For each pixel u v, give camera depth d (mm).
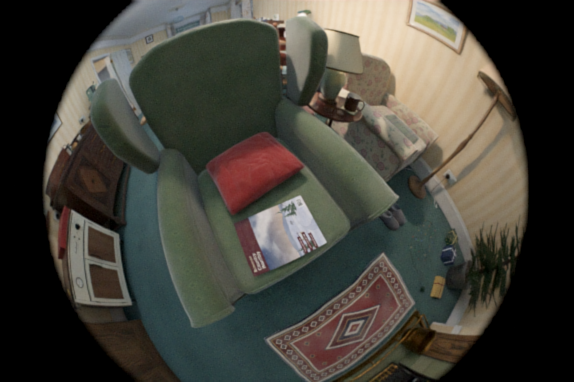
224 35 304
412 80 750
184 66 320
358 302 690
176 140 510
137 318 430
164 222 338
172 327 510
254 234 493
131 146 261
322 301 715
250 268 435
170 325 514
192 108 464
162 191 392
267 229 503
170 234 323
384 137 716
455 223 832
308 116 584
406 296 652
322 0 673
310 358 493
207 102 485
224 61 394
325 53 357
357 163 456
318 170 607
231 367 417
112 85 129
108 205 648
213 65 383
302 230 504
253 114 645
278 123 724
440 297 524
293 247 475
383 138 728
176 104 409
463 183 678
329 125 854
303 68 442
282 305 705
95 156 511
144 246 791
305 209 543
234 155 544
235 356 481
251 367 440
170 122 441
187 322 566
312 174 636
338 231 517
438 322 410
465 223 700
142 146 332
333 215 547
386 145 743
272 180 525
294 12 1106
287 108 637
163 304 594
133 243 781
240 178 500
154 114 371
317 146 543
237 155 542
